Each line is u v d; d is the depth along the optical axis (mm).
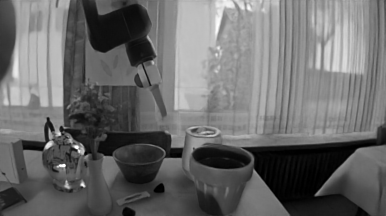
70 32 1183
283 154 1403
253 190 535
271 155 1394
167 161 712
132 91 1253
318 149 1485
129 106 1278
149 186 550
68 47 1193
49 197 448
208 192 416
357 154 770
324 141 1349
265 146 1286
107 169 627
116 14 525
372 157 691
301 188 1453
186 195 515
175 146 1273
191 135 556
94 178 406
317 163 1414
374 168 665
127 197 483
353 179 768
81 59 1225
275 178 1405
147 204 470
